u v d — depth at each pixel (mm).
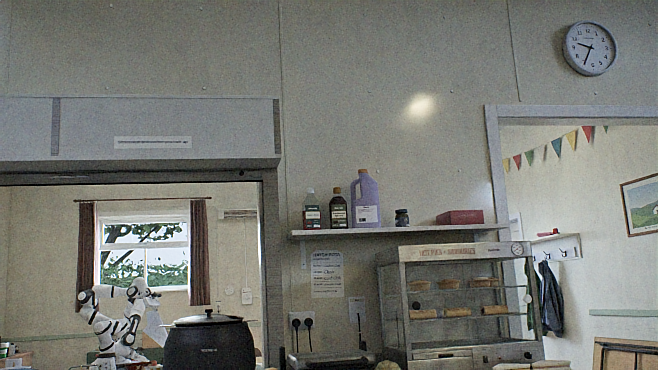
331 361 2020
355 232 2472
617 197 5209
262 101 2473
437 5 2995
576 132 5780
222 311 7436
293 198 2659
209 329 2031
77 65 2606
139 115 2369
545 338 6399
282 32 2811
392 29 2922
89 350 7070
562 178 6028
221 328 2045
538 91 2999
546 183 6321
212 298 7446
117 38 2663
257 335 7453
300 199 2664
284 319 2544
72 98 2335
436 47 2945
